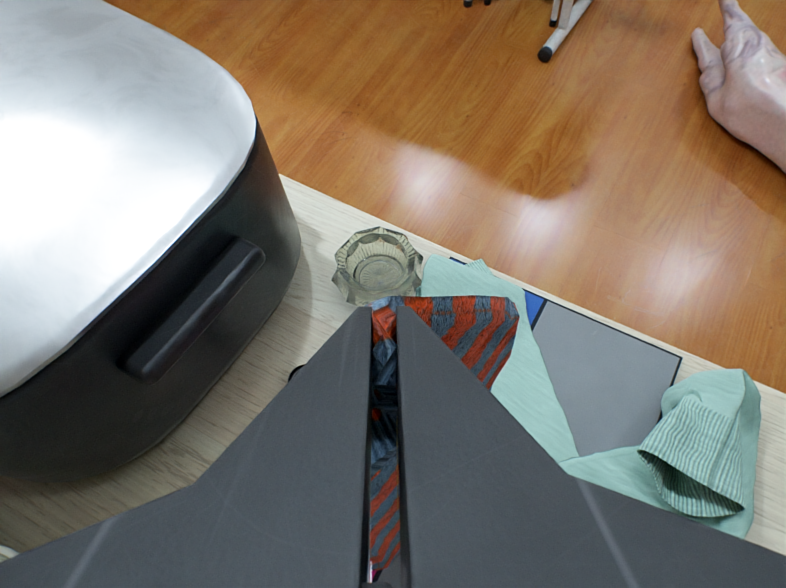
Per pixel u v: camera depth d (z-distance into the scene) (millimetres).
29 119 270
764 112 1446
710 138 1587
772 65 1447
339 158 1609
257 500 52
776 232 1428
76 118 273
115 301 243
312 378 71
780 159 1465
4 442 249
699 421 325
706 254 1405
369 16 1907
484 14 1890
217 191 268
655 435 321
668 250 1415
